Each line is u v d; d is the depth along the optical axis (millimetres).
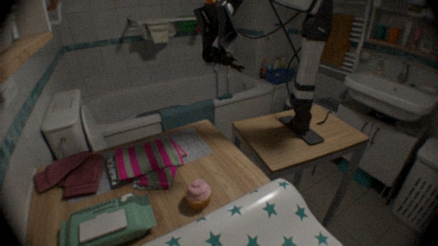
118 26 1744
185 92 2289
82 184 519
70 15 1518
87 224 380
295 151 690
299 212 418
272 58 2246
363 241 1222
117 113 1985
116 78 1933
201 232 351
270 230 383
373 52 1561
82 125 884
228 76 2410
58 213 452
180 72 2237
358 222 1348
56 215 447
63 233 388
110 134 1382
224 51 476
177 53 2128
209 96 2454
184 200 500
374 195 1541
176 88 2217
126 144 697
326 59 1855
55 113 807
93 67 1786
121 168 554
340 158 1946
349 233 1283
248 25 2088
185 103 2206
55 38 1347
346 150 723
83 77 1777
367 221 1347
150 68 2057
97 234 363
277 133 784
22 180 480
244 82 2266
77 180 521
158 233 424
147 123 1488
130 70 1967
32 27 412
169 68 2156
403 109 1142
